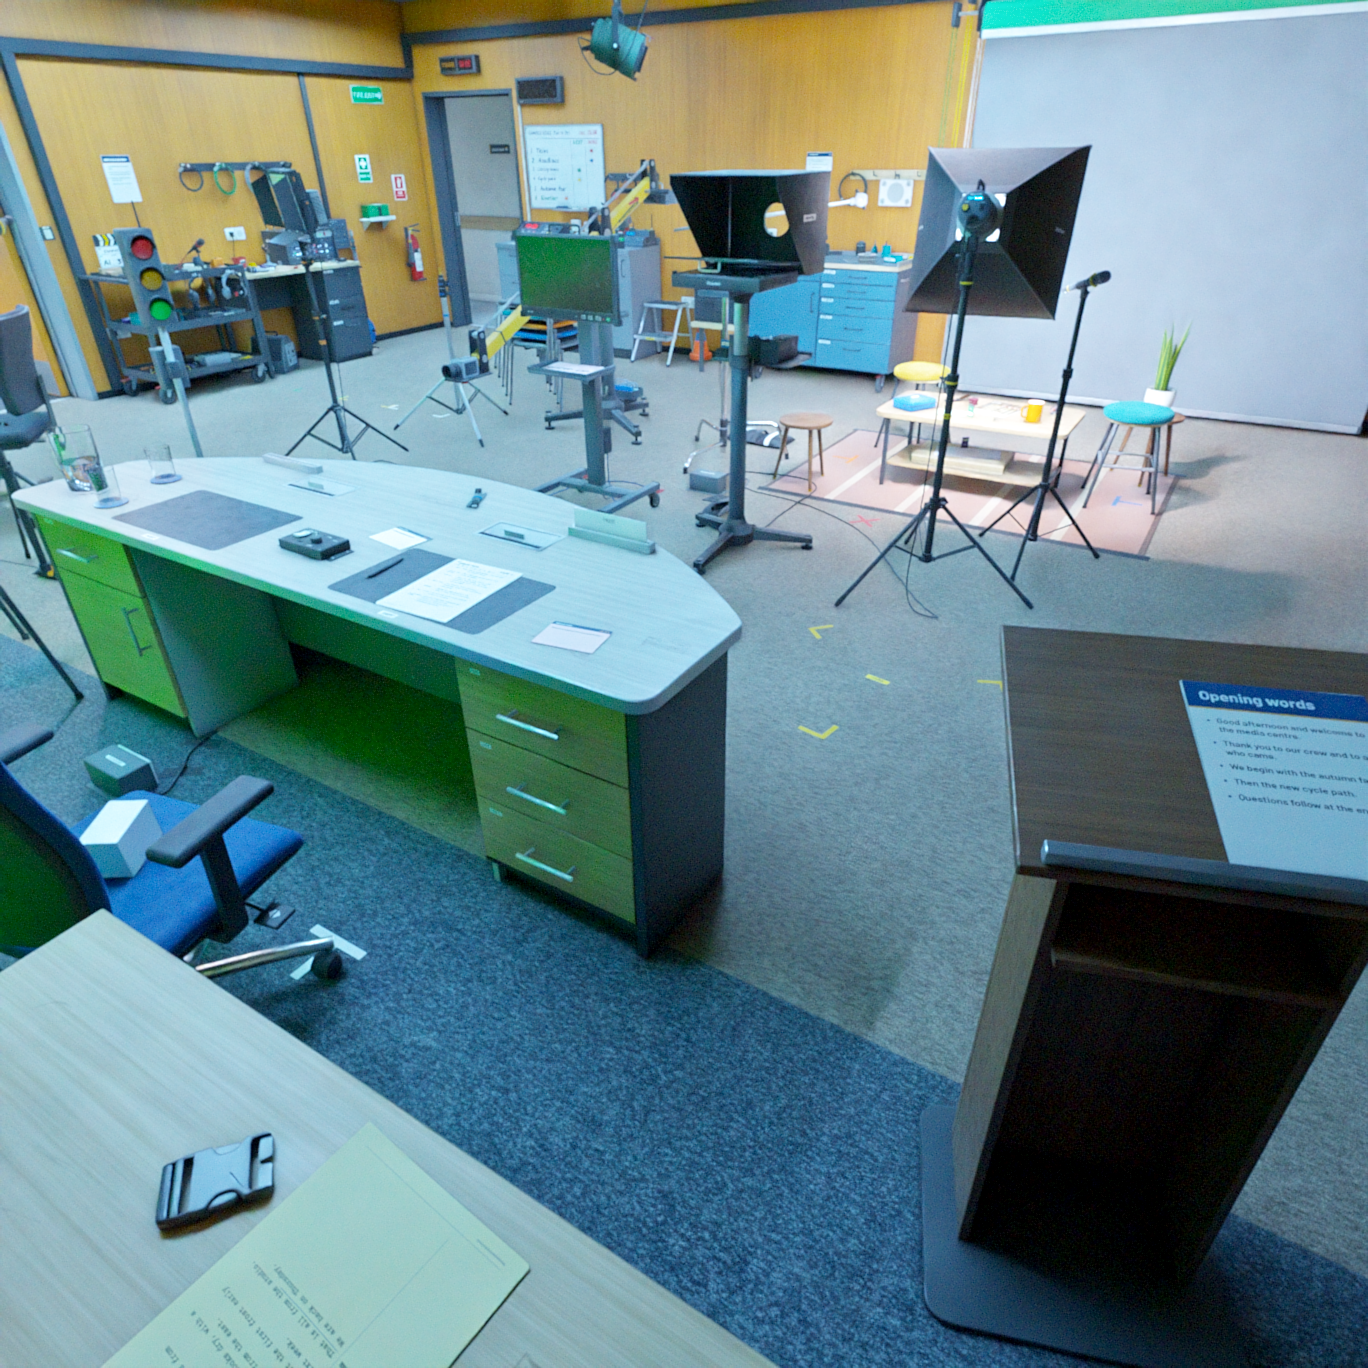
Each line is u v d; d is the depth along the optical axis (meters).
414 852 2.509
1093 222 5.991
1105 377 6.360
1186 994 1.452
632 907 2.102
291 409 6.737
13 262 6.590
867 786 2.744
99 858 1.770
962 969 2.137
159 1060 0.910
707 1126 1.804
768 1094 1.862
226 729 3.050
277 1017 2.041
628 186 7.906
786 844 2.522
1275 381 5.859
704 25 6.989
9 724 3.091
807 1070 1.909
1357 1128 1.792
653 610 2.085
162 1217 0.768
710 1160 1.744
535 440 5.982
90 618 2.983
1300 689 1.144
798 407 6.650
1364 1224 1.636
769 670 3.352
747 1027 2.003
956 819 2.607
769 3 6.630
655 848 2.032
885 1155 1.749
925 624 3.657
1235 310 5.803
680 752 2.009
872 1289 1.548
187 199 7.177
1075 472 5.273
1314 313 5.604
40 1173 0.813
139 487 2.872
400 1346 0.689
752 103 7.056
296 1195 0.787
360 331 8.198
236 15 7.132
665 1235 1.626
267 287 7.834
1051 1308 1.509
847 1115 1.821
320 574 2.279
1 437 4.488
